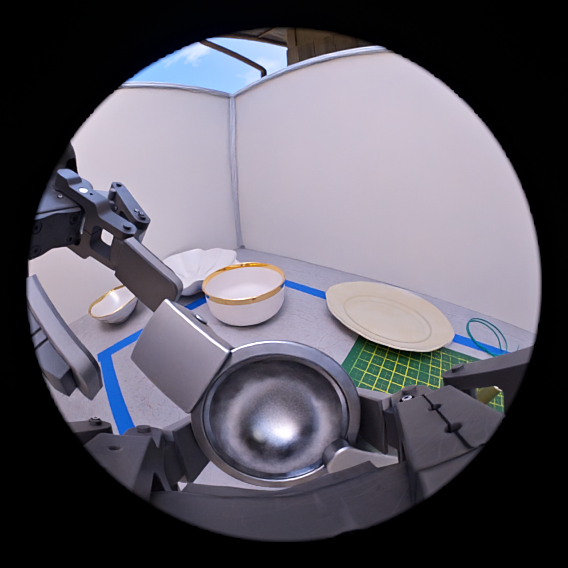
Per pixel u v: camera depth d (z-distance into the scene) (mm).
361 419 60
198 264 728
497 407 137
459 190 331
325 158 552
